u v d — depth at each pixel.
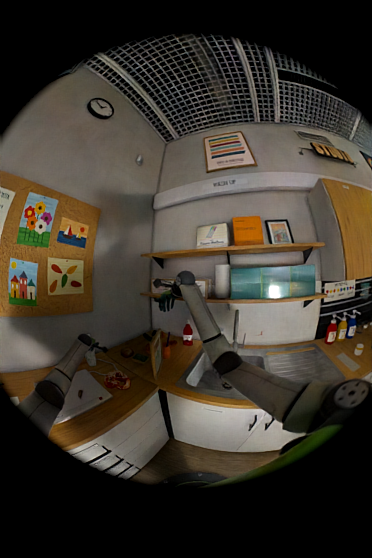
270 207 0.895
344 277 0.382
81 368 0.389
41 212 0.339
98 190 0.705
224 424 0.274
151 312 1.240
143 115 0.918
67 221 0.508
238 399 0.325
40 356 0.229
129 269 1.023
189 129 1.394
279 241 0.797
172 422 0.375
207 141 1.207
